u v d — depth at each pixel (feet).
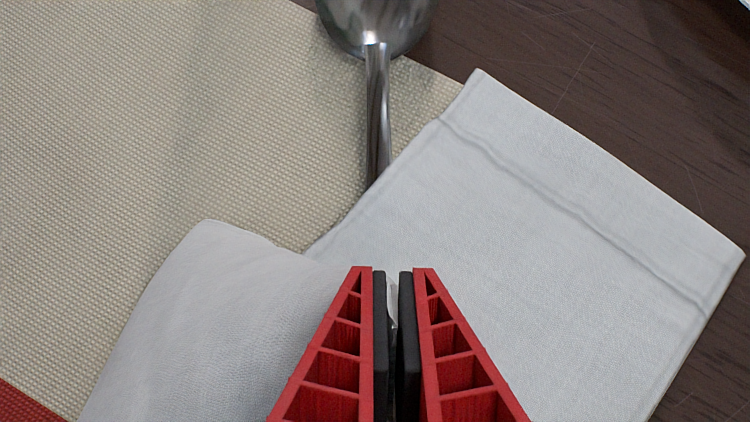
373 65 1.100
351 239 1.037
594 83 1.132
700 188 1.082
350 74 1.151
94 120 1.154
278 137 1.130
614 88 1.128
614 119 1.115
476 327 1.027
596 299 1.039
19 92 1.173
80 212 1.117
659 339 1.021
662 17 1.155
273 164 1.120
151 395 0.778
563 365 1.020
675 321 1.027
